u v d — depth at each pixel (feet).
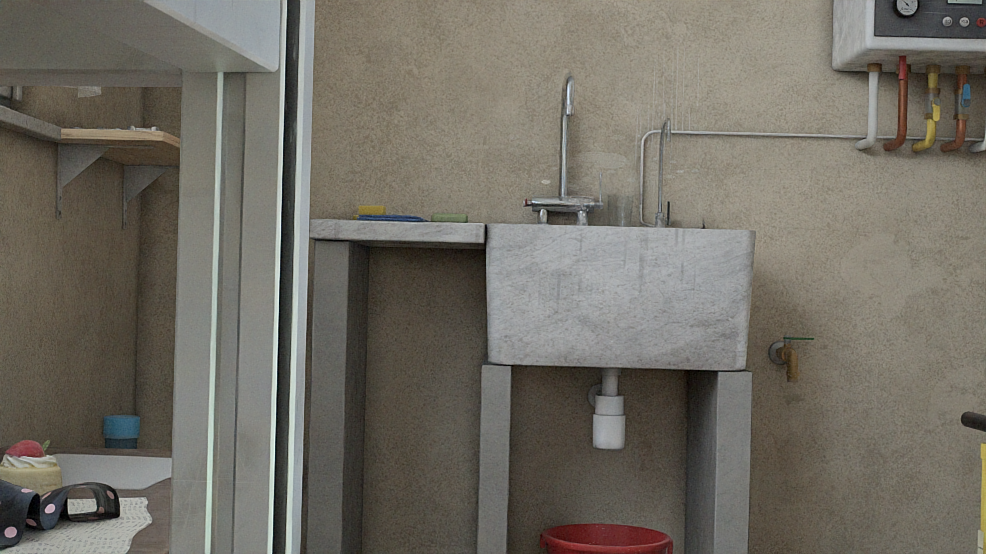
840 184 10.158
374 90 10.184
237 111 1.662
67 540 4.494
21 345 7.714
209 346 1.640
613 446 9.226
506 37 10.181
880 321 10.148
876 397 10.144
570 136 10.173
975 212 10.151
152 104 10.192
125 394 9.894
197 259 1.643
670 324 8.742
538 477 10.153
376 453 10.162
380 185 10.178
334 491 8.784
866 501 10.138
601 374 9.300
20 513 4.431
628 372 10.156
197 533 1.639
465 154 10.176
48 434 8.218
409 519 10.156
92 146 8.268
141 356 10.178
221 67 1.601
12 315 7.560
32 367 7.906
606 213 10.166
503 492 8.778
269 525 1.628
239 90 1.662
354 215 9.936
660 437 10.151
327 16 10.190
